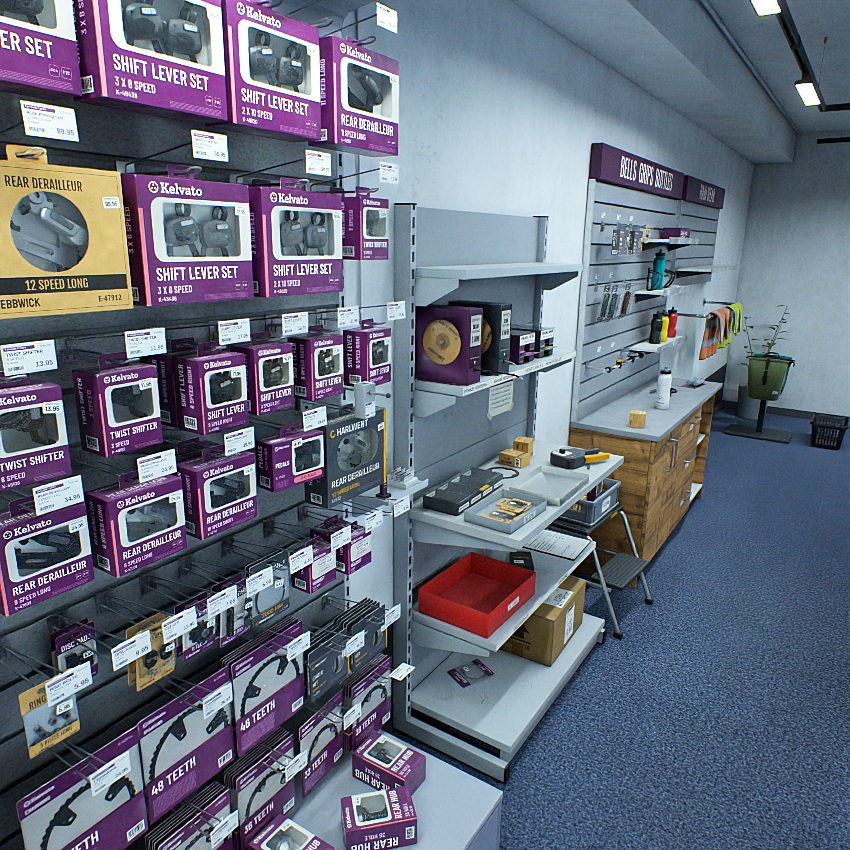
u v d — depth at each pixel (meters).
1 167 0.848
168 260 1.080
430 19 1.978
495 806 1.766
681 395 4.158
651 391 4.186
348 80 1.442
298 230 1.318
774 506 4.653
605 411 3.730
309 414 1.359
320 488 1.545
